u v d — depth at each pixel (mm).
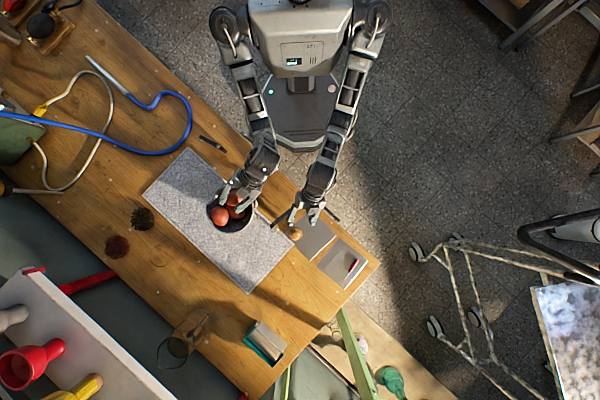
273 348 839
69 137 912
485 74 1744
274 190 908
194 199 900
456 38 1752
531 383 1669
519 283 1693
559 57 1750
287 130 1459
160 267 896
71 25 914
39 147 876
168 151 898
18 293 537
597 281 662
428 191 1713
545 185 1718
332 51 782
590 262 802
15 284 538
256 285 891
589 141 1588
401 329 1678
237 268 893
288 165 1715
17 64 920
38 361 467
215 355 885
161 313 890
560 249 1702
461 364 1672
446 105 1735
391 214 1706
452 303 1686
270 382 883
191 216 898
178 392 735
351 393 1538
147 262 896
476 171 1719
